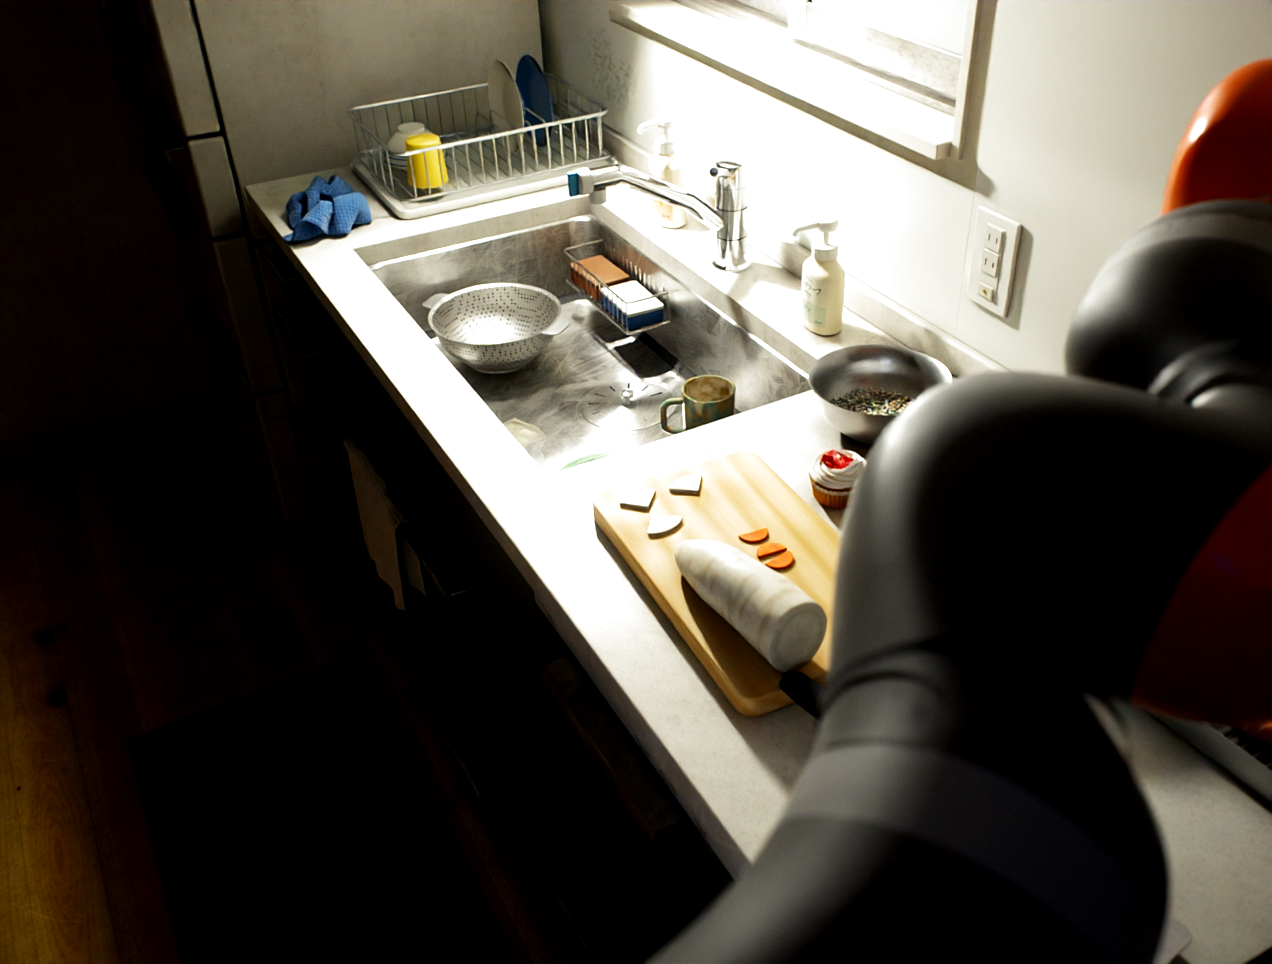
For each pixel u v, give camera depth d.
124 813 2.130
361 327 1.756
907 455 0.544
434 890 1.967
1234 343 0.592
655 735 1.086
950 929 0.378
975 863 0.390
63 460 3.063
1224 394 0.574
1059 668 0.452
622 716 1.240
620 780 1.201
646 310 1.960
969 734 0.424
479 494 1.401
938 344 1.586
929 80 1.571
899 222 1.604
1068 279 1.369
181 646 2.477
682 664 1.157
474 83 2.392
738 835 0.992
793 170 1.789
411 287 2.064
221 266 2.333
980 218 1.457
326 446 2.471
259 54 2.181
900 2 1.587
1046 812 0.404
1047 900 0.388
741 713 1.099
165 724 2.300
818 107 1.696
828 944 0.379
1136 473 0.505
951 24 1.516
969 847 0.394
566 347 2.077
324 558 2.695
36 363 2.969
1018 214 1.408
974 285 1.501
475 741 1.988
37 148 2.745
